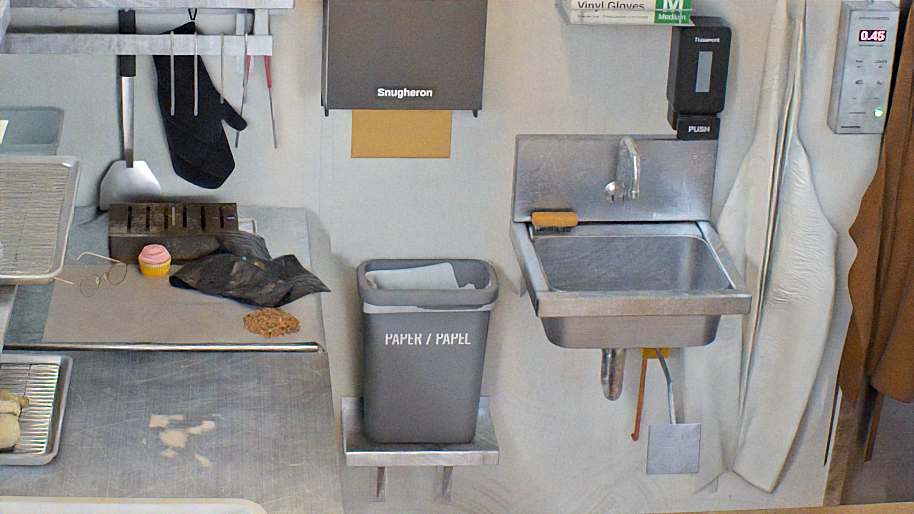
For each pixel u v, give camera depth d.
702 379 3.870
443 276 3.790
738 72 3.707
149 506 2.646
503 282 3.851
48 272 2.610
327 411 2.953
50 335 3.181
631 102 3.720
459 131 3.728
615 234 3.721
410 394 3.749
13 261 2.600
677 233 3.728
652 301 3.443
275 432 2.886
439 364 3.724
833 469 4.052
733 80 3.712
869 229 3.727
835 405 3.973
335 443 2.857
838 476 4.059
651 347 3.527
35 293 3.340
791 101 3.693
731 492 4.063
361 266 3.757
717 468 4.022
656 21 3.526
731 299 3.449
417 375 3.732
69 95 3.670
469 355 3.719
